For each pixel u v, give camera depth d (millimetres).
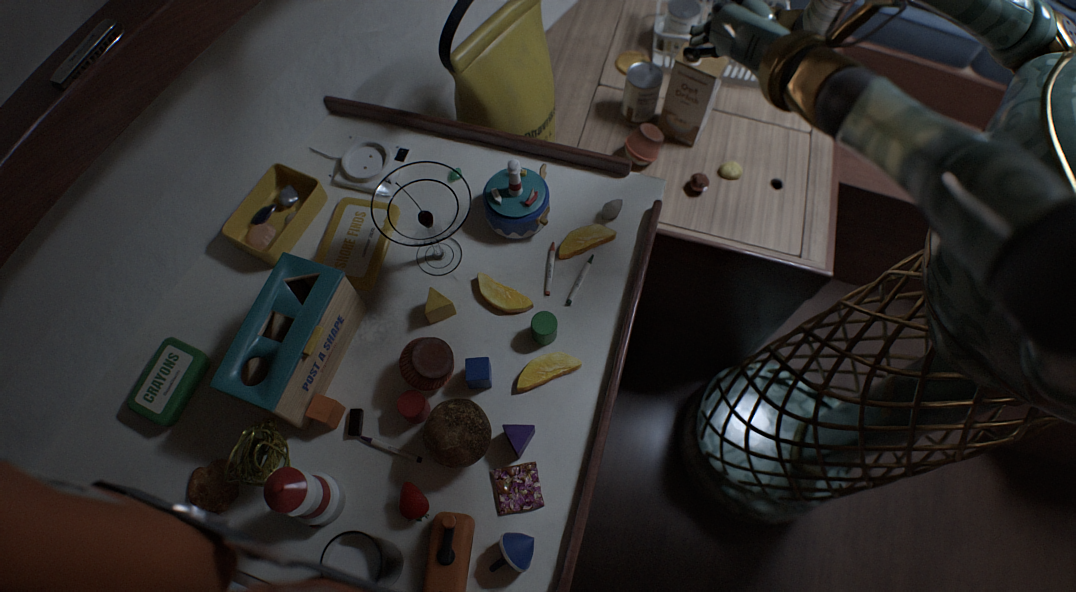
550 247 864
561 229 877
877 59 1307
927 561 1348
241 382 669
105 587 262
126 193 732
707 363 1540
